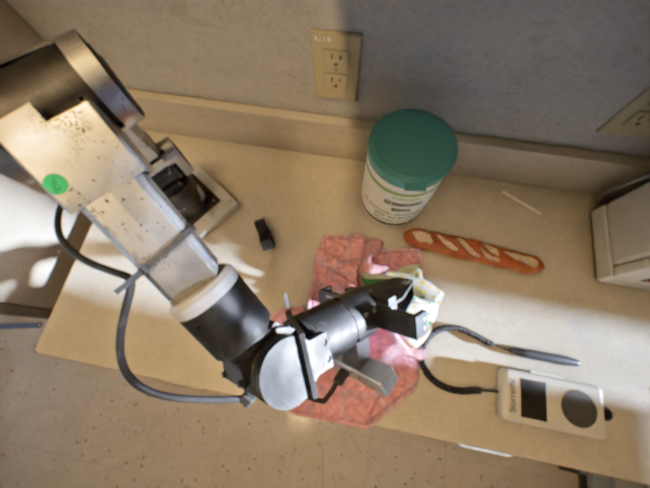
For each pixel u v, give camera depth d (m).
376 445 1.249
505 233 0.579
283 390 0.243
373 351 0.474
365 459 1.235
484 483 1.199
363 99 0.507
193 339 0.532
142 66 0.529
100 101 0.198
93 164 0.191
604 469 0.457
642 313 0.526
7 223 0.505
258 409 1.302
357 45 0.414
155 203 0.209
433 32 0.384
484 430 0.477
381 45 0.413
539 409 0.459
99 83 0.192
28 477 1.245
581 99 0.433
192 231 0.222
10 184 0.500
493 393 0.493
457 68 0.424
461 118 0.506
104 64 0.203
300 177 0.629
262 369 0.233
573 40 0.363
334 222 0.595
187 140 0.666
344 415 0.477
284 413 1.295
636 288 0.540
